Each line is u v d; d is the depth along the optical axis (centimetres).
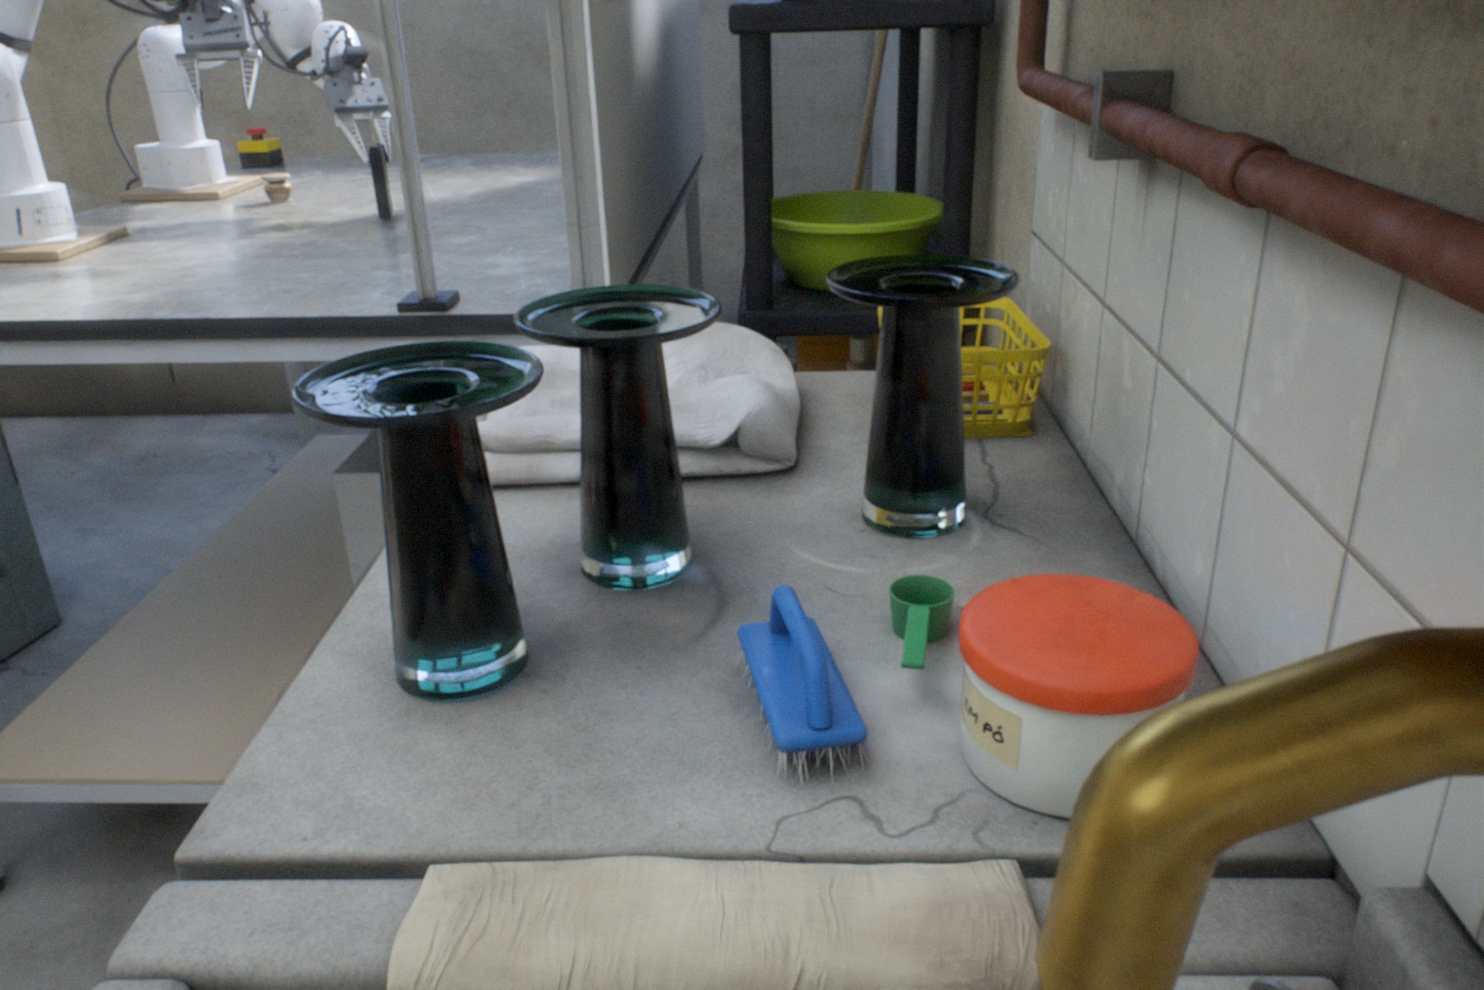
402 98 130.1
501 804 63.4
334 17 331.9
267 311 140.6
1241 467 68.2
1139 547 87.9
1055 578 67.2
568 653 77.4
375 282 152.9
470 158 259.5
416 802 63.7
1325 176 50.4
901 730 68.4
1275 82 64.6
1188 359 76.7
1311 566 59.4
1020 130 132.4
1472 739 16.0
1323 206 48.9
